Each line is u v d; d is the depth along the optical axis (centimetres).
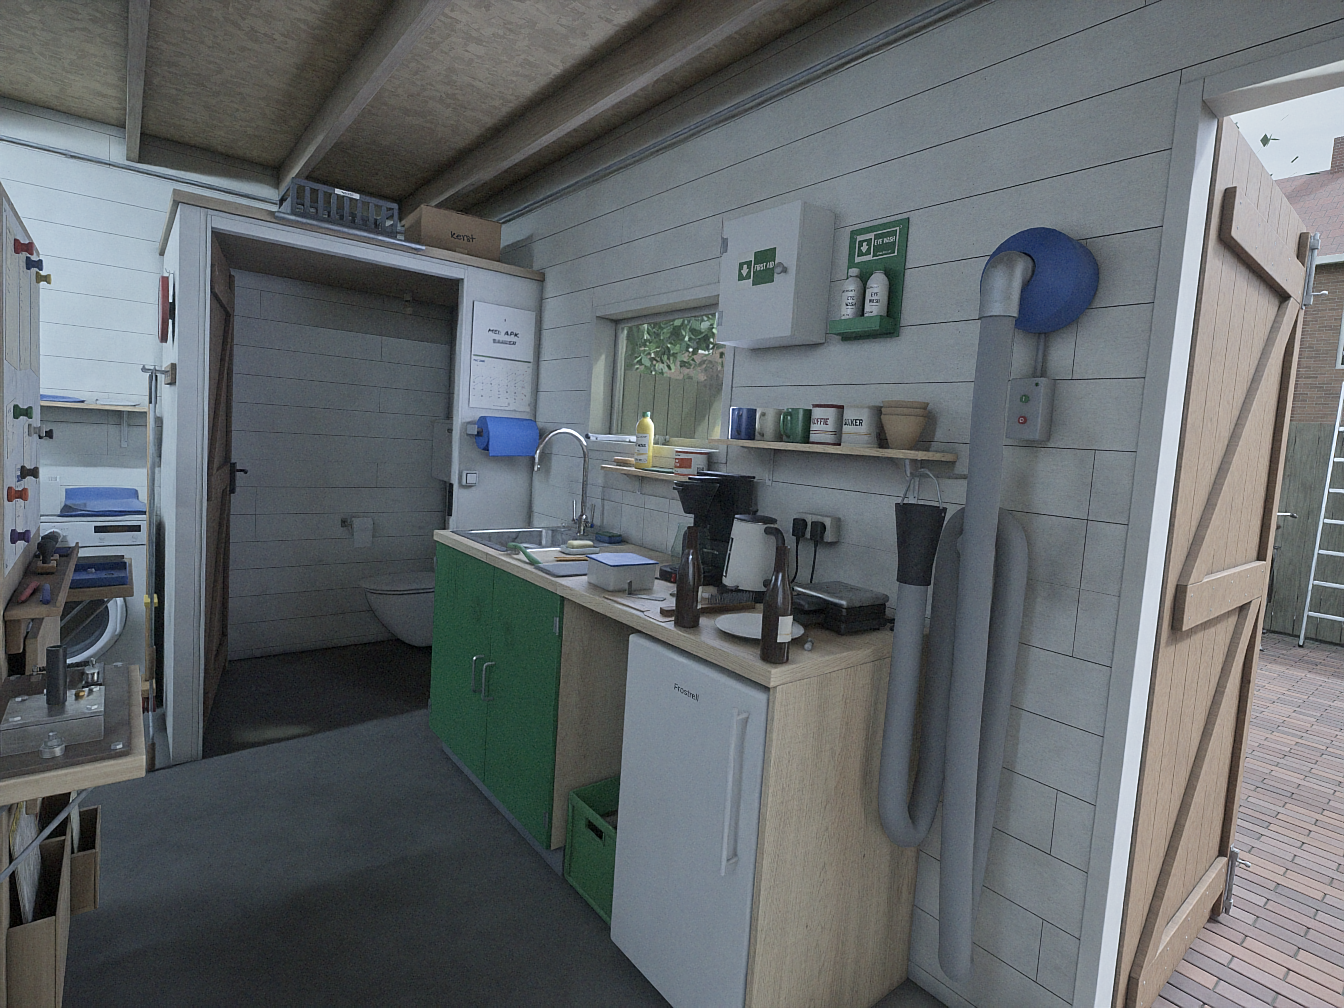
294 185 264.0
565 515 307.3
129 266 318.0
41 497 267.3
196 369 244.6
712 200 232.0
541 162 319.0
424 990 159.6
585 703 202.2
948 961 140.6
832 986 152.1
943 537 154.2
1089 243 141.5
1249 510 183.2
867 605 158.7
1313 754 332.5
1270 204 165.0
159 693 313.3
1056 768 145.8
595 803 206.3
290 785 243.5
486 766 230.8
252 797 234.3
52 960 110.3
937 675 155.2
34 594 111.0
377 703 318.4
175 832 212.3
